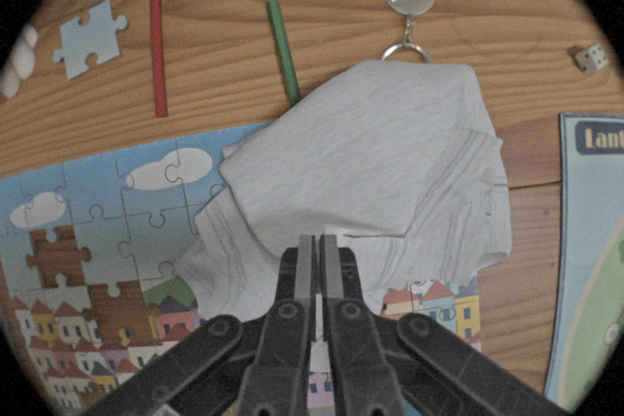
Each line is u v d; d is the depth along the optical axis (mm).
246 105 183
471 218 163
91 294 196
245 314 187
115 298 197
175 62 183
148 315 197
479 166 151
